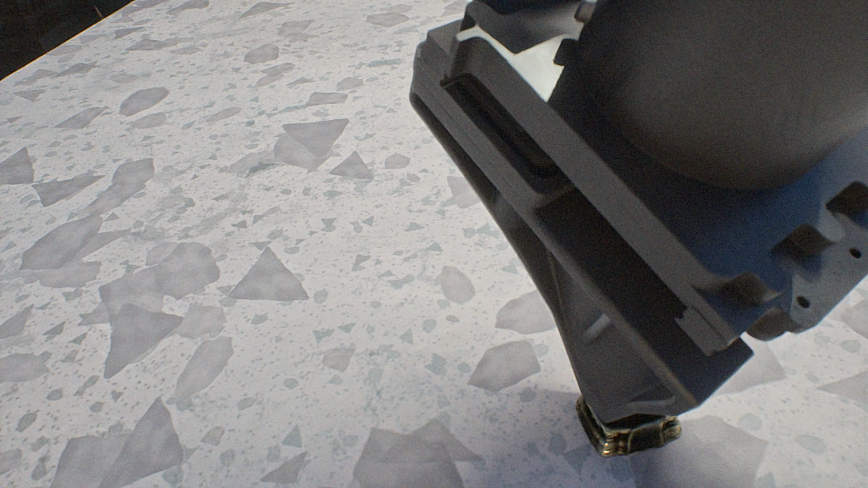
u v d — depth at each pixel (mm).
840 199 123
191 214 333
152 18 618
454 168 343
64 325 273
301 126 402
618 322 120
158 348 256
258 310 268
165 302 278
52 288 294
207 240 312
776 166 106
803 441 196
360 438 212
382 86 439
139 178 369
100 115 445
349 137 384
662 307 123
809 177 117
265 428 219
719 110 97
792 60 86
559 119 113
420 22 535
